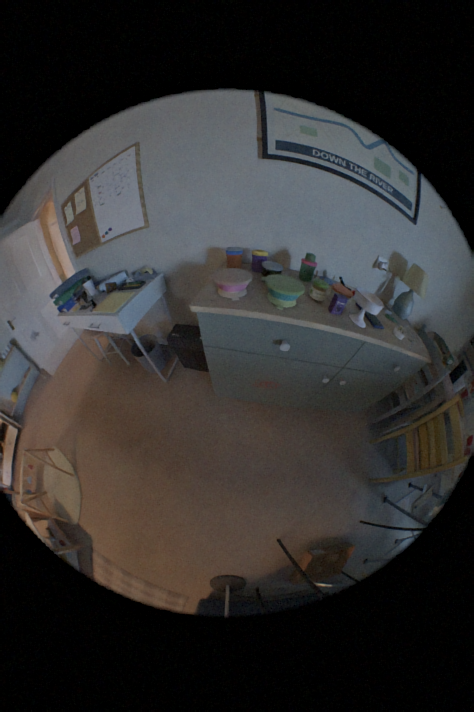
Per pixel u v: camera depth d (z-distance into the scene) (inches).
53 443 24.64
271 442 33.89
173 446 33.38
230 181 14.19
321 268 23.50
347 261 20.08
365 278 20.80
